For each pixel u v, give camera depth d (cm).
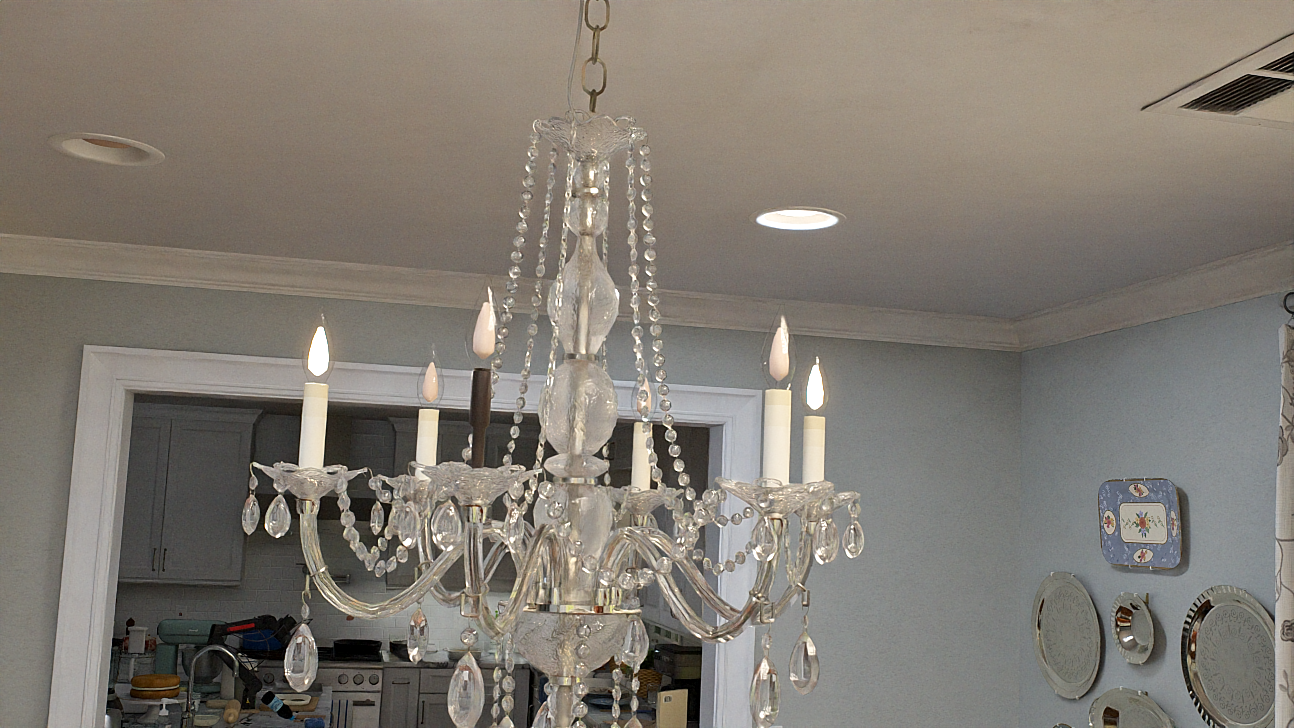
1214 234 243.0
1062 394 332.8
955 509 345.2
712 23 150.4
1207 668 268.4
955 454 346.9
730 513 328.5
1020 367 354.3
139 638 561.8
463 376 315.3
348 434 819.9
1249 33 146.7
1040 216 234.8
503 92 178.2
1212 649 266.9
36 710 287.3
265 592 823.6
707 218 247.2
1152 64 157.5
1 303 294.6
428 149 207.9
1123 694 291.9
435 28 155.6
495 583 827.2
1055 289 303.6
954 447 347.0
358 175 226.0
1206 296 275.8
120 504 302.9
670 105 180.8
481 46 161.0
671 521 599.1
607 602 117.3
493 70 169.5
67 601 289.0
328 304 312.0
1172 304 287.1
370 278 311.1
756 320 335.5
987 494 347.8
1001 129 185.3
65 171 231.8
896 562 339.5
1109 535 304.2
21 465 292.0
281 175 228.2
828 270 292.4
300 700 587.8
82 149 219.5
